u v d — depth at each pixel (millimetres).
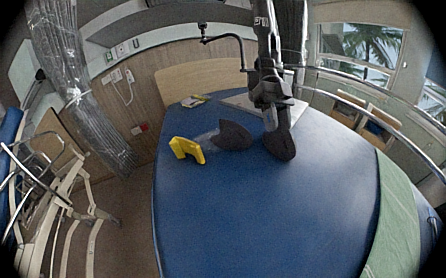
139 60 537
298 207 112
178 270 62
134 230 513
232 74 881
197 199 160
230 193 162
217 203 151
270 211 123
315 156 178
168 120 475
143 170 1136
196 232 114
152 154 1191
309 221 88
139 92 716
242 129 217
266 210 126
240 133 216
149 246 427
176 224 125
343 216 61
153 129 1012
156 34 435
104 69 378
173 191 177
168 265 67
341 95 652
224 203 149
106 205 651
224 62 775
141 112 839
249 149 239
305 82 1433
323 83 1063
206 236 109
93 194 728
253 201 143
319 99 1295
